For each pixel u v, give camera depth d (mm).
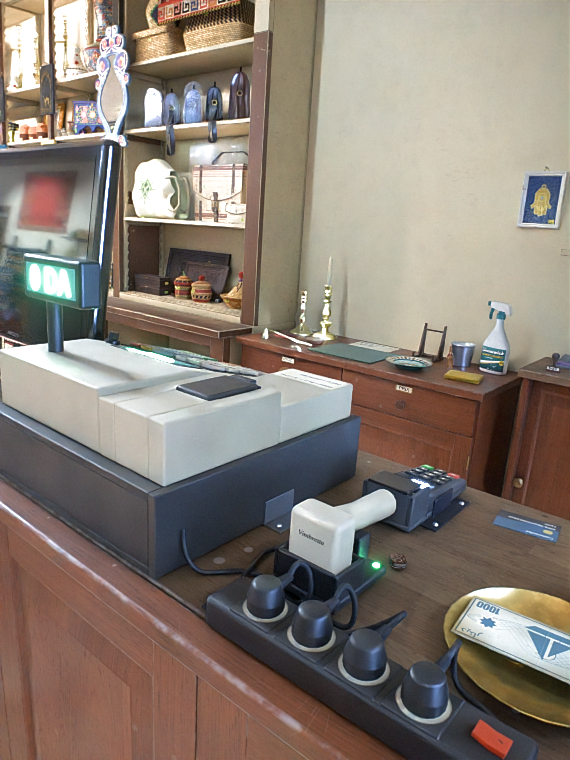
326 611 503
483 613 582
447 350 2406
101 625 683
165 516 623
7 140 3932
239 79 2542
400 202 2434
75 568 658
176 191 3065
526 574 691
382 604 619
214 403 684
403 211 2432
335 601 530
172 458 627
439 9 2194
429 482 855
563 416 1906
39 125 3656
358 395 2210
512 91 2076
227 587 576
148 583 629
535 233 2108
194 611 593
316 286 2787
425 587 654
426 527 785
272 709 475
